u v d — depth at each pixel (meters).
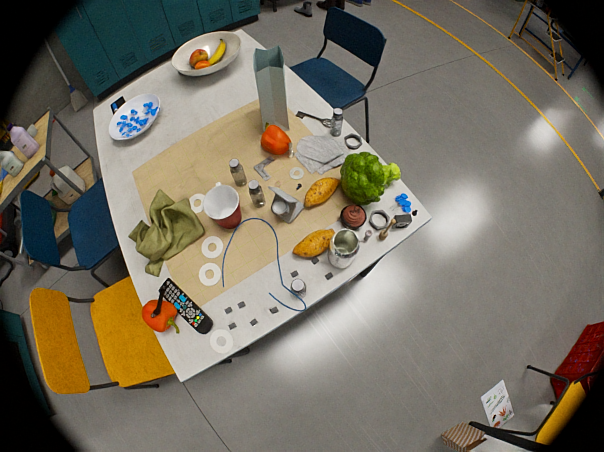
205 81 0.980
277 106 0.779
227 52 1.010
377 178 0.659
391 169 0.747
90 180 1.464
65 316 0.740
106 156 0.857
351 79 1.361
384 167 0.745
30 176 0.891
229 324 0.659
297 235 0.744
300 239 0.740
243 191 0.792
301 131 0.871
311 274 0.708
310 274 0.708
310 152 0.830
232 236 0.740
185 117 0.907
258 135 0.866
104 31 1.476
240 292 0.690
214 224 0.755
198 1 1.814
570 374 1.000
